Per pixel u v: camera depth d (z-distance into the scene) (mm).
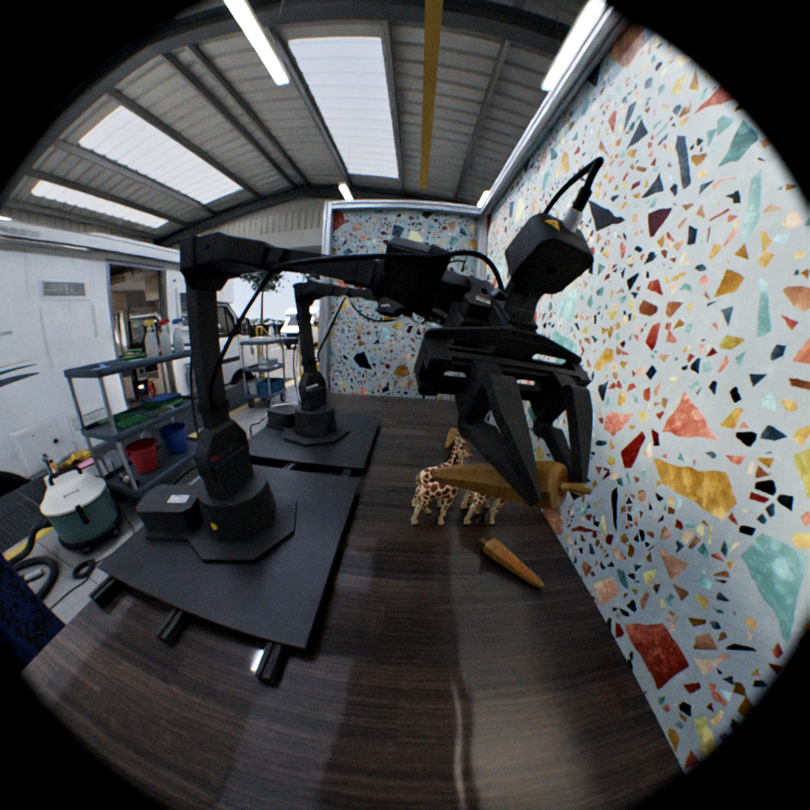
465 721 170
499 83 1789
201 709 146
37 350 1114
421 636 269
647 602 203
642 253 244
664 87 123
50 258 1049
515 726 159
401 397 1325
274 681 193
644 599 209
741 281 125
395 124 2793
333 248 1094
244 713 156
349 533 446
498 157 3259
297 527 412
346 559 388
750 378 128
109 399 1888
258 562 328
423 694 200
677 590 171
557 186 421
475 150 3235
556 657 225
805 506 75
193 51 1218
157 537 314
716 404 163
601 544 312
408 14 978
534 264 138
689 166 141
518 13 867
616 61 163
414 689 205
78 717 86
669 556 193
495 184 735
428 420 1031
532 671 214
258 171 4327
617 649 216
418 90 2172
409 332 1222
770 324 105
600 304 350
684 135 131
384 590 337
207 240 208
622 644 215
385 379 1307
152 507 320
